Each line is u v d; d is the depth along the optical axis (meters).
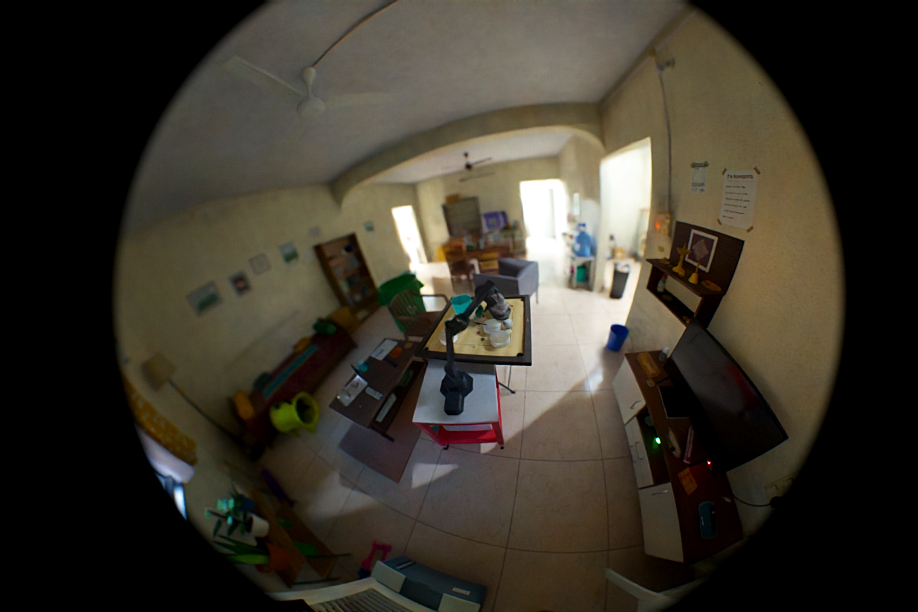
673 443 0.449
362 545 0.401
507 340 1.143
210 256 0.779
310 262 2.234
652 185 0.932
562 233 3.612
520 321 1.361
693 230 0.638
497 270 2.999
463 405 0.860
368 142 1.610
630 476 0.622
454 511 0.685
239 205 1.025
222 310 0.950
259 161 0.798
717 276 0.504
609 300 2.401
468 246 3.396
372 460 0.992
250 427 0.738
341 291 2.619
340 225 2.756
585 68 0.683
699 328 0.530
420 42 0.450
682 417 0.523
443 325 1.486
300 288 2.075
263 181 1.133
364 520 0.565
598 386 1.315
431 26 0.345
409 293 2.087
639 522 0.351
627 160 2.741
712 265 0.532
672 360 0.712
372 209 3.517
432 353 1.175
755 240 0.251
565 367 1.597
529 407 1.319
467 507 0.706
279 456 0.819
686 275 0.682
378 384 1.268
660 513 0.266
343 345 2.166
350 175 2.282
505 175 4.298
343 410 1.037
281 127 0.631
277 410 0.980
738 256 0.356
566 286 3.025
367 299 3.479
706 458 0.272
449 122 1.685
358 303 2.971
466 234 5.136
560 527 0.504
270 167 1.002
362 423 0.949
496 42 0.520
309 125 0.815
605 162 1.683
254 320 1.362
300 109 0.434
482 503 0.724
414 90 0.936
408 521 0.610
